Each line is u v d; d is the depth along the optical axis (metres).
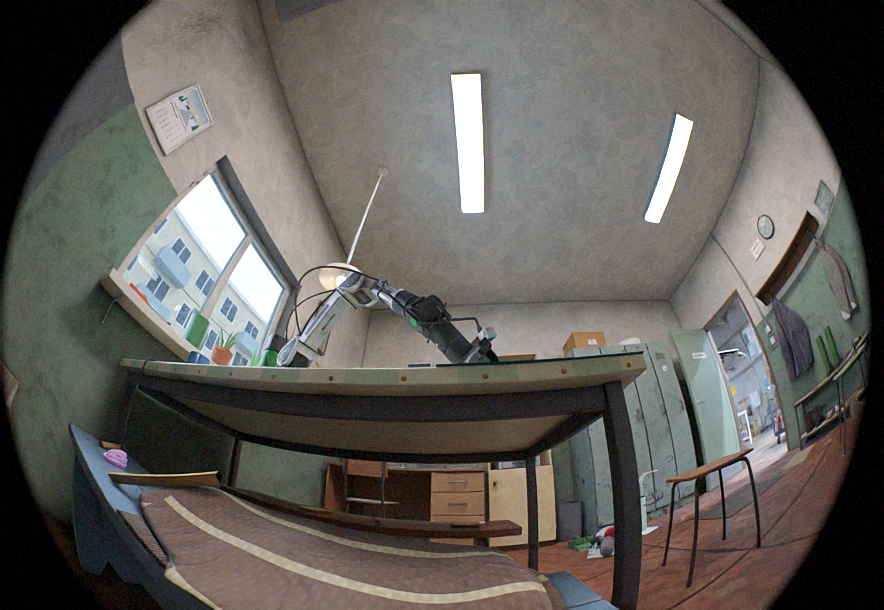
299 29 0.897
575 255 2.792
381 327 3.566
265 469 1.361
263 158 1.360
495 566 0.202
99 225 0.367
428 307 0.574
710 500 1.150
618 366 0.362
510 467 2.101
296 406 0.434
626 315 3.239
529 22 0.914
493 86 1.423
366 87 1.432
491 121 1.676
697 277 2.538
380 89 1.457
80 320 0.330
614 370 0.360
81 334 0.335
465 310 3.570
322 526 0.297
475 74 1.298
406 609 0.132
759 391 5.015
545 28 0.931
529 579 0.159
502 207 2.367
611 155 1.739
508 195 2.252
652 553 0.789
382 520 0.872
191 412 0.811
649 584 0.488
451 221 2.534
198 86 0.591
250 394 0.454
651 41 0.680
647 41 0.701
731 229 1.708
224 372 0.435
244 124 1.083
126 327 0.569
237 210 1.318
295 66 1.174
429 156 1.966
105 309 0.458
